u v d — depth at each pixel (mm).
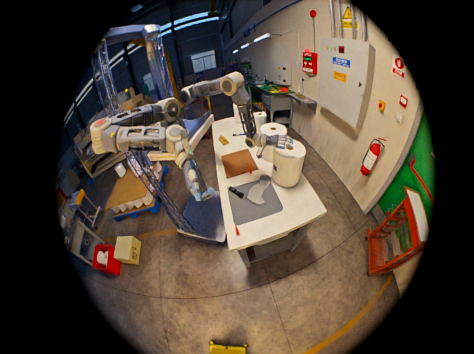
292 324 724
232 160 1044
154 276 1085
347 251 1082
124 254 1049
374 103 829
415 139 437
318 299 837
